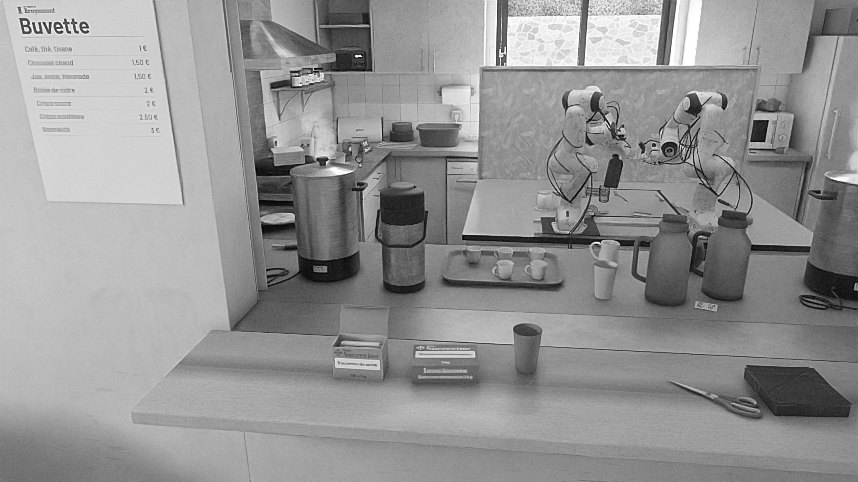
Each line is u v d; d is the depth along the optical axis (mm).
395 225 1971
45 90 1629
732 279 1940
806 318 1846
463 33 4542
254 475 1979
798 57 4318
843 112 4089
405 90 5063
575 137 3015
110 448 2016
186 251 1741
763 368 1510
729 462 1270
